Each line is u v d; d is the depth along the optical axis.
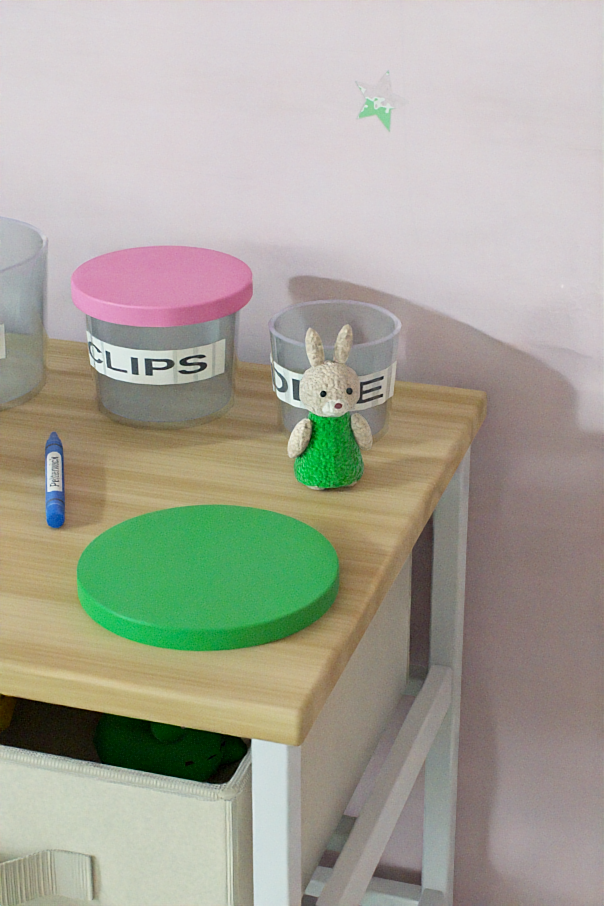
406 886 1.130
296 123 0.979
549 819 1.107
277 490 0.882
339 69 0.960
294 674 0.739
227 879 0.773
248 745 0.988
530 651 1.065
